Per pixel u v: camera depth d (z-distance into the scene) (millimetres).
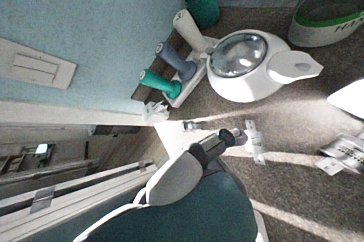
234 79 124
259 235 120
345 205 113
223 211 52
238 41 124
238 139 94
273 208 143
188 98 290
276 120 165
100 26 243
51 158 2847
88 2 213
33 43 207
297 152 143
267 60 108
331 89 139
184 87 273
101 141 2987
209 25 302
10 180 1710
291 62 98
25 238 585
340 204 114
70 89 286
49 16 198
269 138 164
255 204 155
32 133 1453
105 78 317
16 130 1342
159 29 315
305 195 130
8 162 2710
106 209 1093
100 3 222
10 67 204
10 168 2591
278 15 202
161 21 305
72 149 3287
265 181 155
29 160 2951
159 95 379
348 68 135
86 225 1060
